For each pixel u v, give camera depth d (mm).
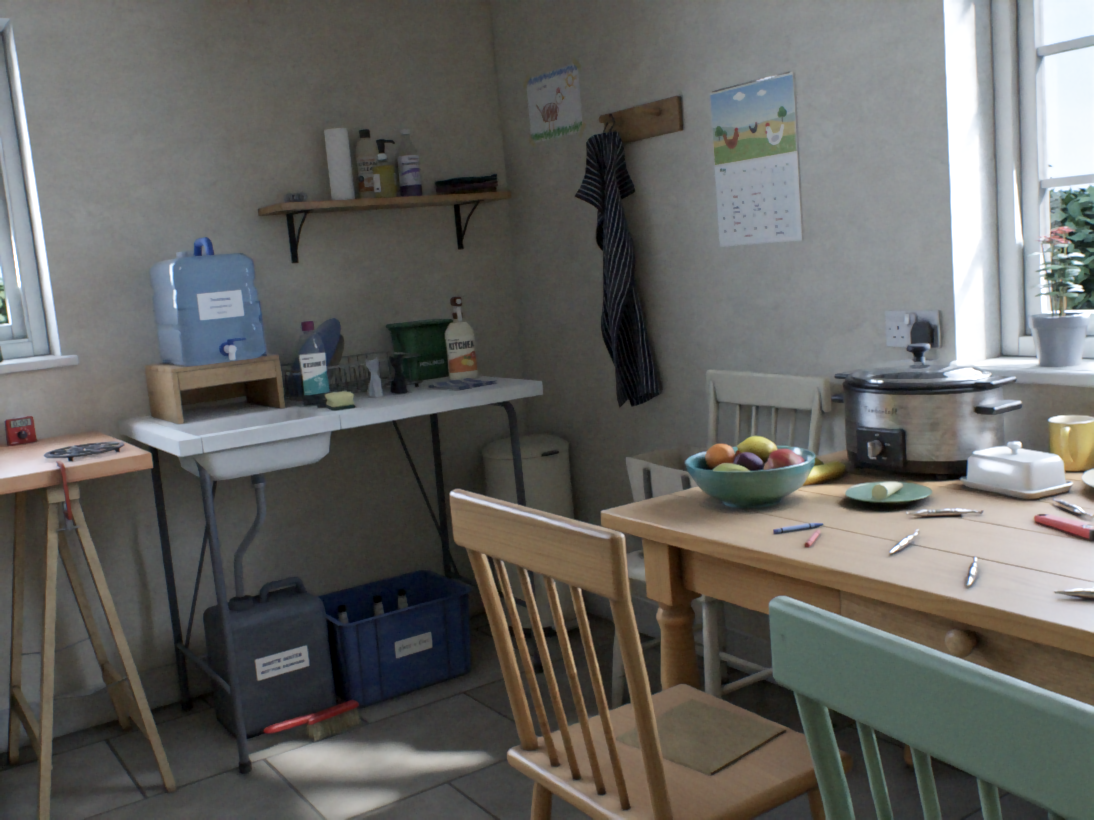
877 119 2481
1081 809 772
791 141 2697
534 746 1759
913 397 2058
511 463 3494
